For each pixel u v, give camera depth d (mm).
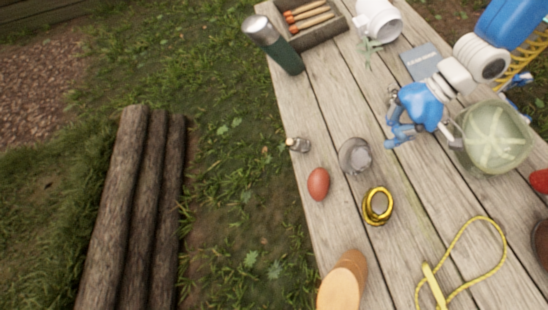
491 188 494
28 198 855
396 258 429
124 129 1034
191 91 1510
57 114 1473
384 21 651
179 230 1011
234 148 1246
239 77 1591
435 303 389
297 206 1078
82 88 1600
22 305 661
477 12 1900
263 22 514
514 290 394
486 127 571
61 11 2056
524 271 409
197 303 887
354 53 764
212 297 883
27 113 1490
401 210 476
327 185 482
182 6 2140
